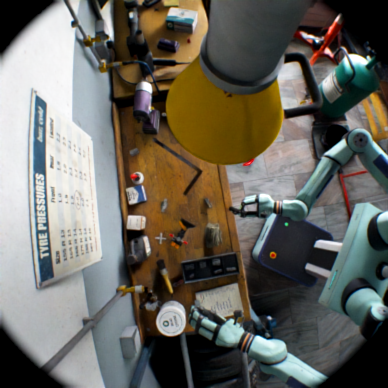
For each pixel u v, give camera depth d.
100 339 0.555
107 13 0.990
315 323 1.720
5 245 0.305
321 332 1.707
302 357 1.674
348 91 1.423
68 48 0.602
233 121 0.386
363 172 1.745
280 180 1.904
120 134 1.059
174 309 0.870
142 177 1.036
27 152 0.393
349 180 1.907
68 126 0.566
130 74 1.064
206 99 0.371
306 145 1.953
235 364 1.086
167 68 1.069
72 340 0.389
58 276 0.427
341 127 1.890
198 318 0.621
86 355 0.463
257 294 1.763
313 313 1.734
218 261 0.960
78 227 0.552
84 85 0.717
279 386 1.631
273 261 1.550
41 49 0.451
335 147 0.754
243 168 1.918
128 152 1.055
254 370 1.160
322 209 1.867
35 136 0.415
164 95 1.144
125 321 0.778
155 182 1.034
